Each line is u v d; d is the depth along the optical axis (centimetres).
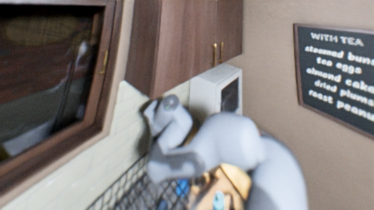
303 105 117.2
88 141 83.3
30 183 72.5
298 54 120.3
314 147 116.1
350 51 104.9
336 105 107.8
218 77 125.1
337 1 112.0
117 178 93.5
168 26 79.8
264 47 139.3
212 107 113.5
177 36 84.6
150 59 78.3
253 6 149.2
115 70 89.6
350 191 107.2
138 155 101.2
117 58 90.1
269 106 133.9
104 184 89.3
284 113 127.0
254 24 147.0
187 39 90.8
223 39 123.9
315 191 116.3
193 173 49.4
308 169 118.1
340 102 106.8
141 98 100.5
